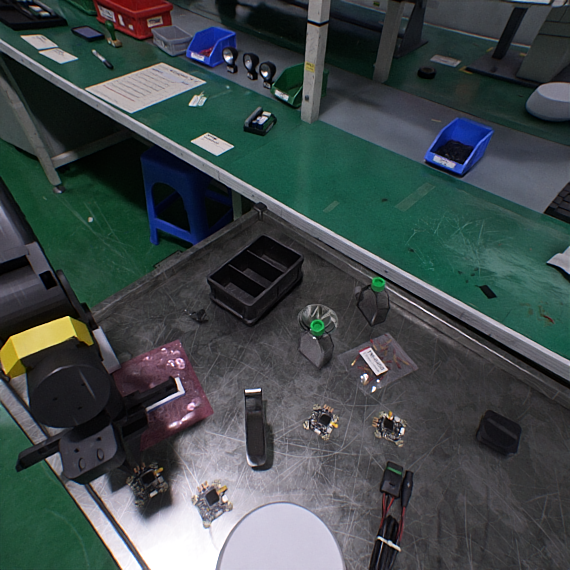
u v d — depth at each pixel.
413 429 0.603
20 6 1.564
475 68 1.497
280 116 1.227
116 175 2.336
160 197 2.225
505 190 1.024
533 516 0.539
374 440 0.589
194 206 1.695
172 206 2.180
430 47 1.656
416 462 0.572
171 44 1.449
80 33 1.509
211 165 1.037
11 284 0.370
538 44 1.374
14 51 1.393
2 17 1.490
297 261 0.737
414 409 0.623
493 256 0.860
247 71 1.382
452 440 0.595
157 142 1.139
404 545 0.507
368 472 0.560
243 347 0.681
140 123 1.155
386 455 0.576
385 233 0.895
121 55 1.454
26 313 0.373
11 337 0.368
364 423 0.605
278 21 1.784
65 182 2.267
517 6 1.452
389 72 1.479
